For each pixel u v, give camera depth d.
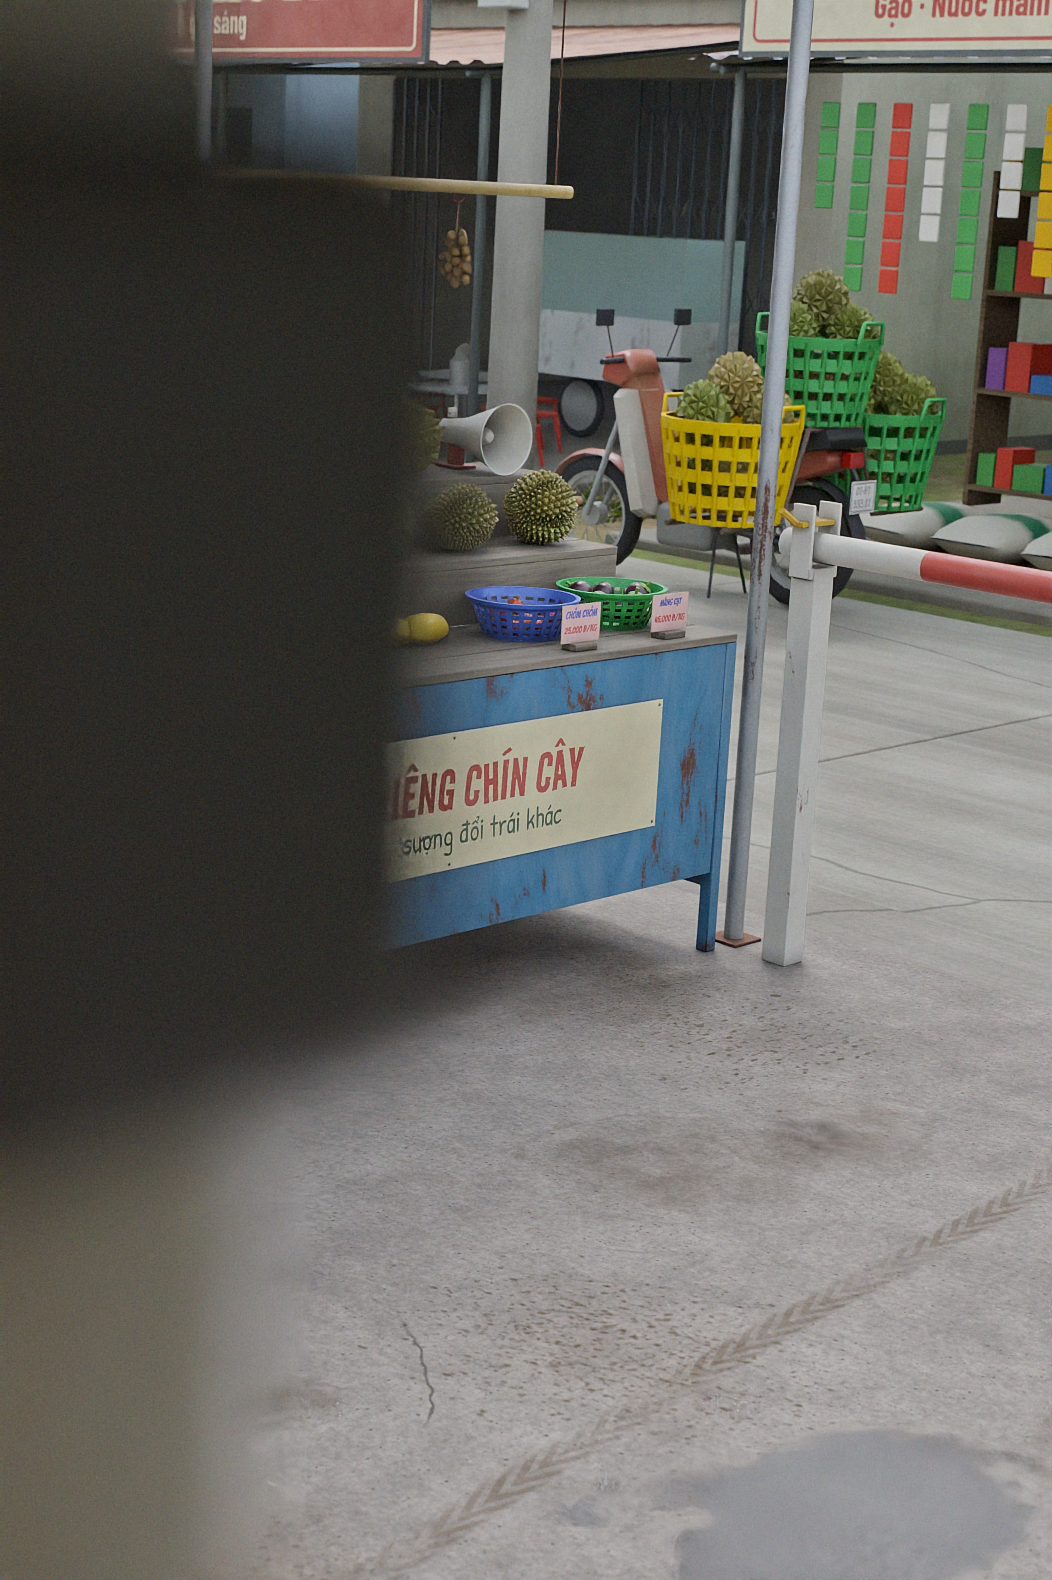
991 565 5.147
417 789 0.143
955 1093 4.939
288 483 0.131
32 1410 0.144
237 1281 0.157
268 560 0.131
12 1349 0.143
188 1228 0.149
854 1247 4.182
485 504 5.596
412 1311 3.859
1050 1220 4.338
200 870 0.132
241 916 0.135
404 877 0.143
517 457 5.926
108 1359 0.146
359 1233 4.135
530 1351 3.746
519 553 5.656
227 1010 0.136
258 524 0.130
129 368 0.122
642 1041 5.148
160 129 0.125
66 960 0.127
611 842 5.458
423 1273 3.996
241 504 0.129
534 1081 4.884
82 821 0.126
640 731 5.441
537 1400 3.596
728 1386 3.669
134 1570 0.151
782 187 5.442
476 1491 3.337
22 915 0.125
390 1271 3.997
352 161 0.132
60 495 0.121
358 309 0.132
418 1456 3.421
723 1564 3.187
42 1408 0.145
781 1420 3.575
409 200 0.134
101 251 0.120
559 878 5.359
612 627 5.556
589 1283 3.991
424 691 0.142
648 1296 3.955
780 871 5.667
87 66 0.130
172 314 0.123
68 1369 0.145
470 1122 4.652
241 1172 0.156
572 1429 3.517
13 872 0.124
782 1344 3.813
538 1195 4.330
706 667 5.565
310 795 0.137
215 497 0.128
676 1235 4.193
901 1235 4.241
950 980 5.665
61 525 0.121
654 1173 4.454
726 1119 4.734
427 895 0.146
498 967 5.589
